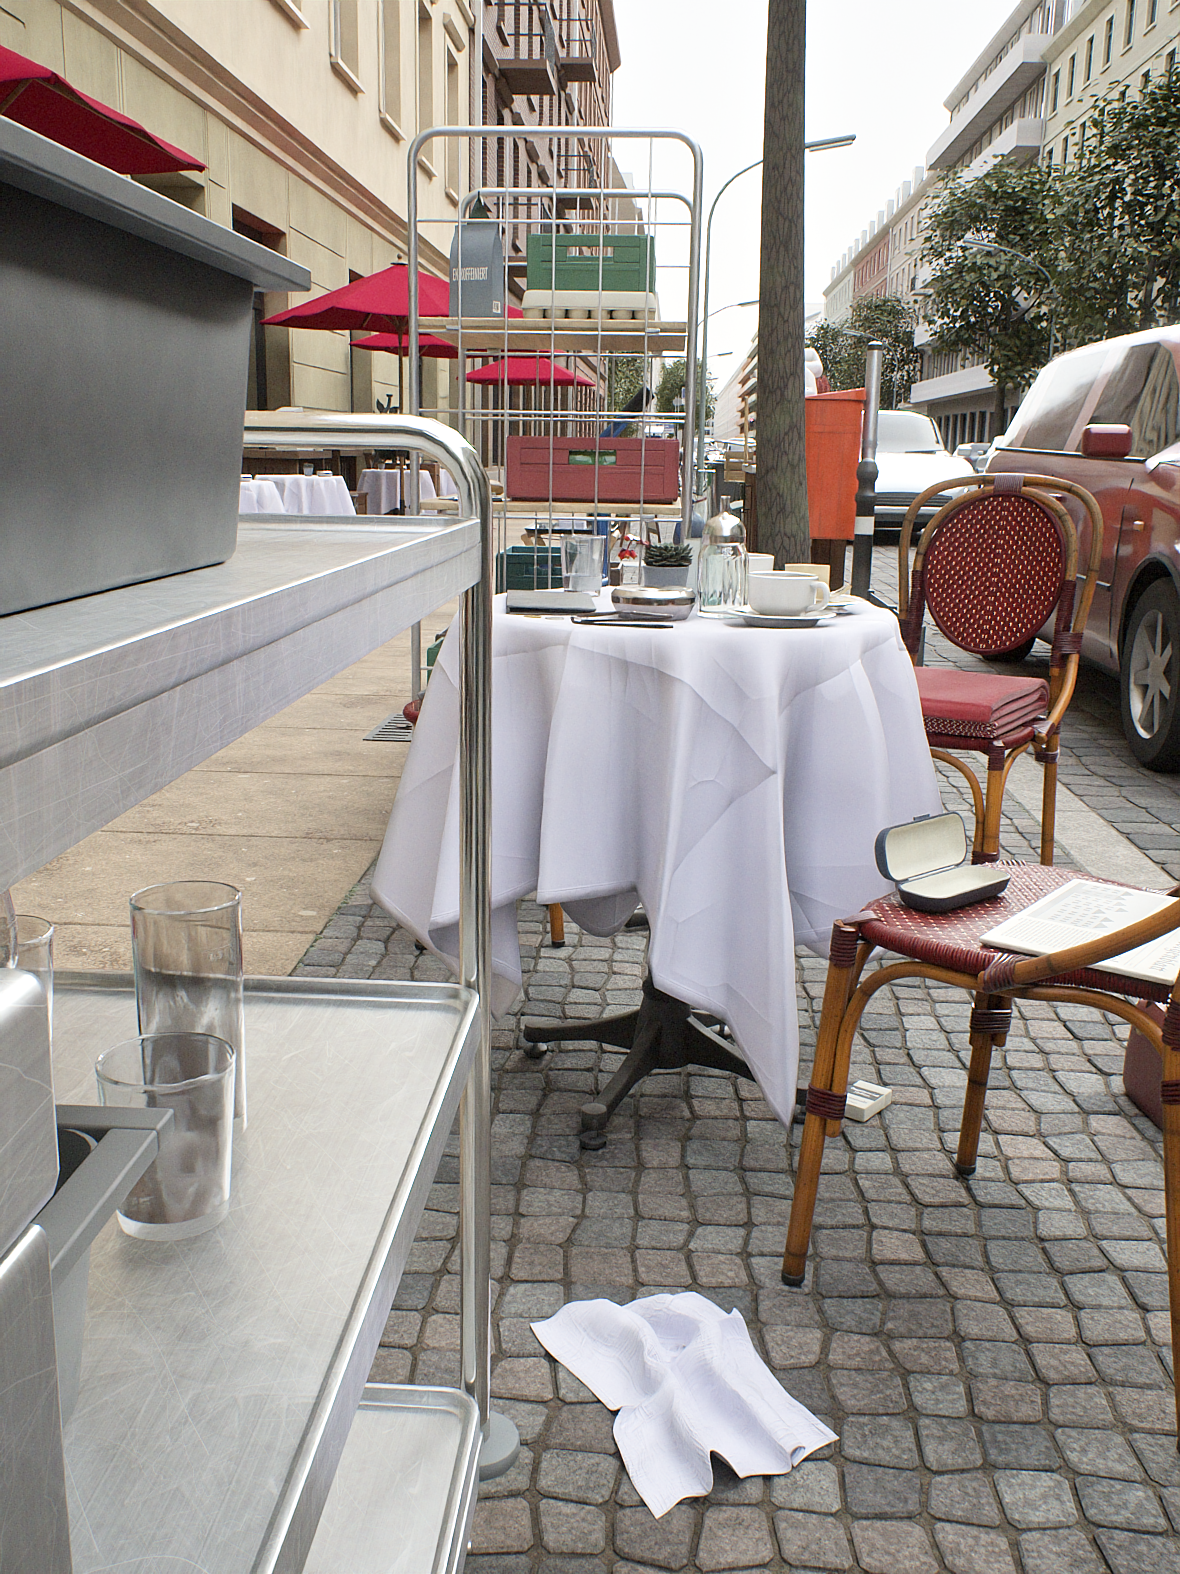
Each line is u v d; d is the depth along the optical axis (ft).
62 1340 1.966
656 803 6.159
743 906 6.173
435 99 67.200
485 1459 3.916
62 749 1.079
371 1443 3.758
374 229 54.041
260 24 39.440
